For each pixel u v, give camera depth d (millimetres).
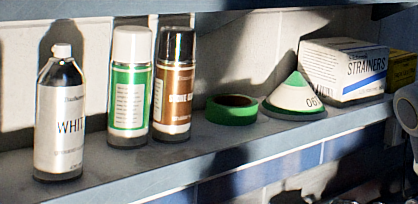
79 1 746
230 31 1267
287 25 1409
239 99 1234
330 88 1360
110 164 919
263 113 1249
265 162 1435
